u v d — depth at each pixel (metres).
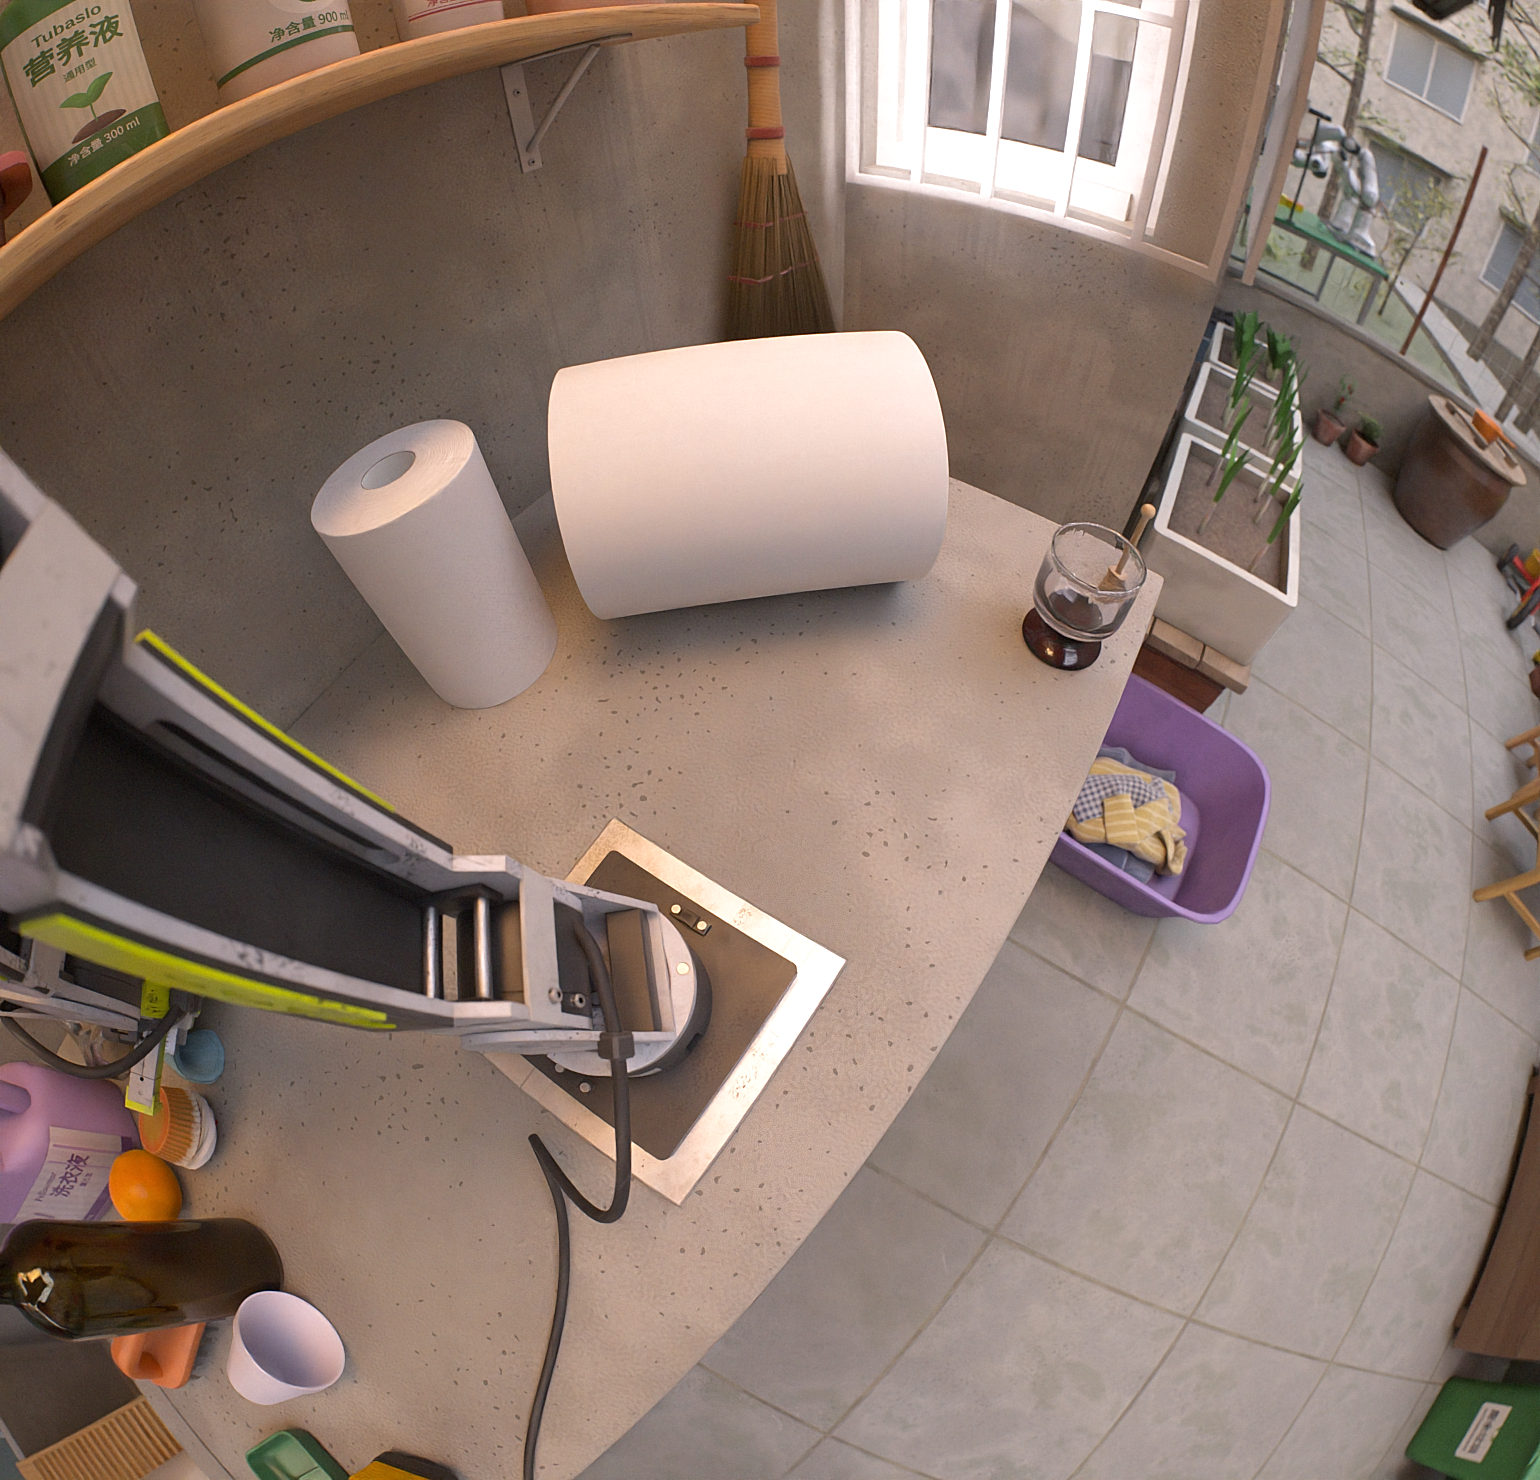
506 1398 0.231
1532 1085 0.697
